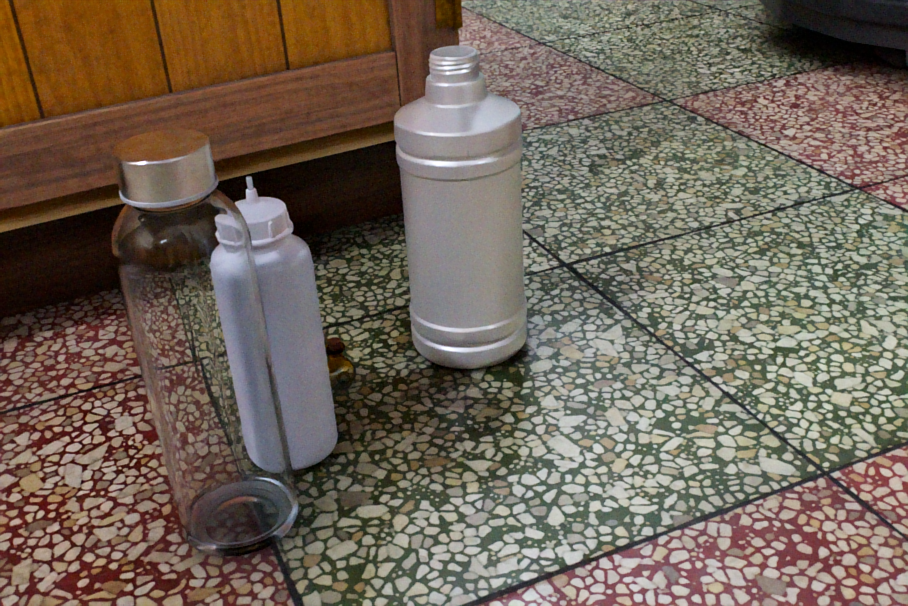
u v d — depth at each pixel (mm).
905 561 509
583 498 566
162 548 552
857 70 1197
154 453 628
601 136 1058
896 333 693
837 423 610
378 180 894
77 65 678
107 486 602
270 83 737
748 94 1145
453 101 605
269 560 539
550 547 534
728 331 709
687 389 651
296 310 549
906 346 678
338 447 621
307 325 559
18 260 779
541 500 567
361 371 694
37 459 630
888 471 569
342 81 762
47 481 610
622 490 570
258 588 521
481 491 577
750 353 683
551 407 643
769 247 815
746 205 888
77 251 797
